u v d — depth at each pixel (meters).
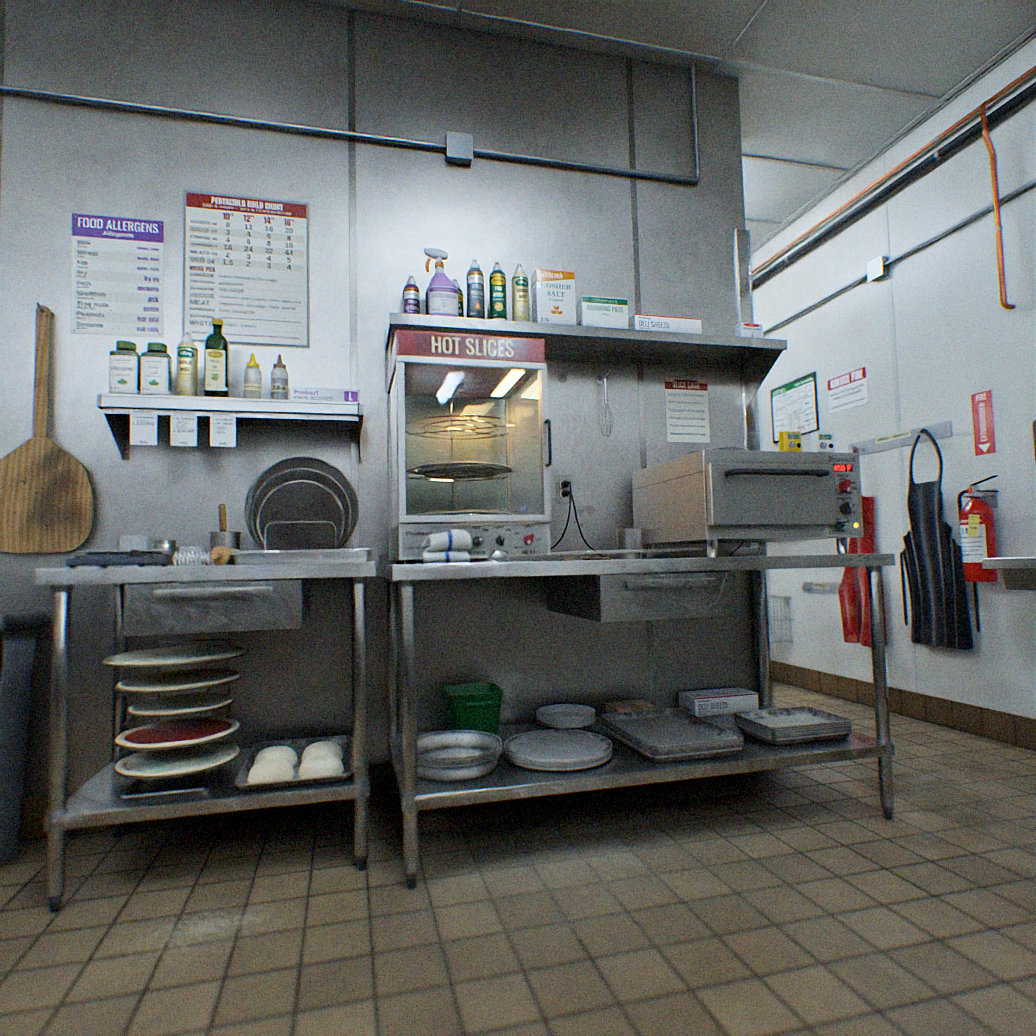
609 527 2.771
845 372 3.980
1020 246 2.947
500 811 2.336
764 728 2.224
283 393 2.305
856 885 1.757
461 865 1.926
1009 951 1.452
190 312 2.417
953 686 3.288
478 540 2.000
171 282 2.414
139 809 1.768
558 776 1.943
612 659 2.733
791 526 2.236
